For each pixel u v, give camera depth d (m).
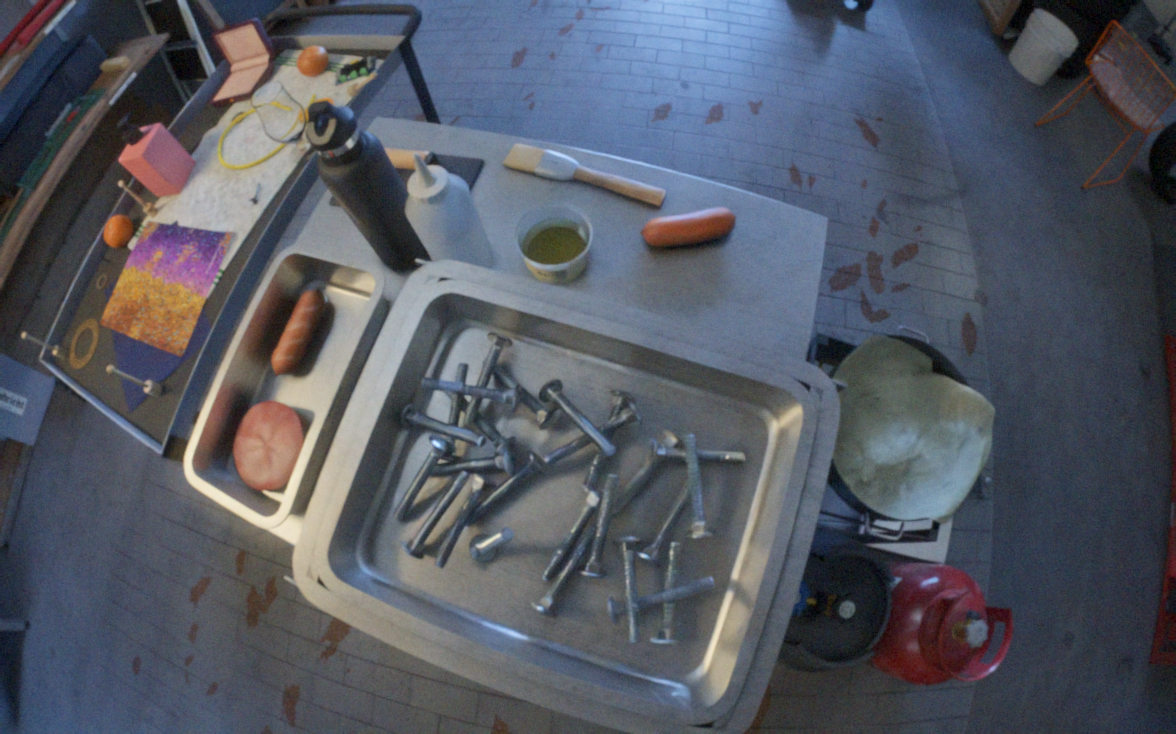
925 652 0.846
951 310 1.507
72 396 1.513
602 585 0.369
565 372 0.422
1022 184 1.685
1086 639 1.115
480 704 1.195
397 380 0.389
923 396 0.909
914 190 1.663
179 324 0.658
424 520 0.387
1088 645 1.107
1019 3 1.735
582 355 0.424
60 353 0.641
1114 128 1.858
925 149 1.731
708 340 0.390
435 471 0.387
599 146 1.736
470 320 0.436
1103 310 1.493
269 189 0.725
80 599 1.249
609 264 0.624
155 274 0.688
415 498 0.379
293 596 1.288
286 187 0.729
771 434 0.400
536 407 0.397
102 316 0.676
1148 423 1.334
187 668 1.198
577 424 0.380
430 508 0.390
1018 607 1.188
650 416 0.408
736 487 0.388
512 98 1.833
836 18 2.010
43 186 1.077
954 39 2.005
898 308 1.513
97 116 1.192
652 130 1.756
